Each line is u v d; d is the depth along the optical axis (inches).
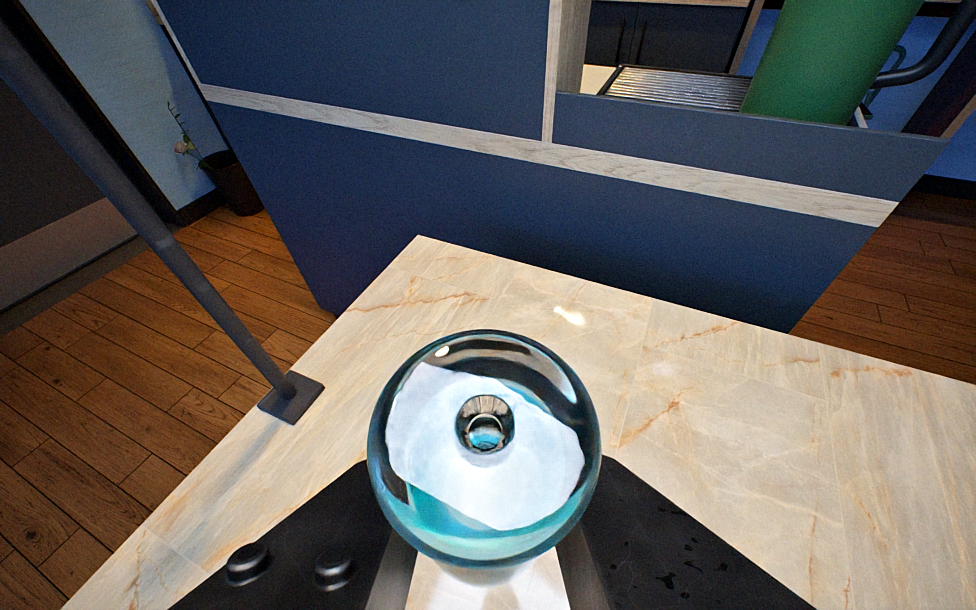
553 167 26.71
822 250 22.85
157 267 74.82
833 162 19.75
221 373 57.35
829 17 18.19
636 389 19.76
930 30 68.64
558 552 3.79
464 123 27.36
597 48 71.49
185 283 13.40
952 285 64.93
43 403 54.78
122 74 67.74
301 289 69.28
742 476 16.71
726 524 15.47
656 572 2.47
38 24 57.75
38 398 55.38
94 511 44.71
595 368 20.71
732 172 22.08
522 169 27.87
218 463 17.82
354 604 2.24
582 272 32.08
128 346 61.47
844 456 17.15
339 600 2.27
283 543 2.74
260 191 44.91
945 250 71.02
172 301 68.21
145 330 63.69
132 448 49.79
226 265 74.57
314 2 26.02
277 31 28.87
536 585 14.31
